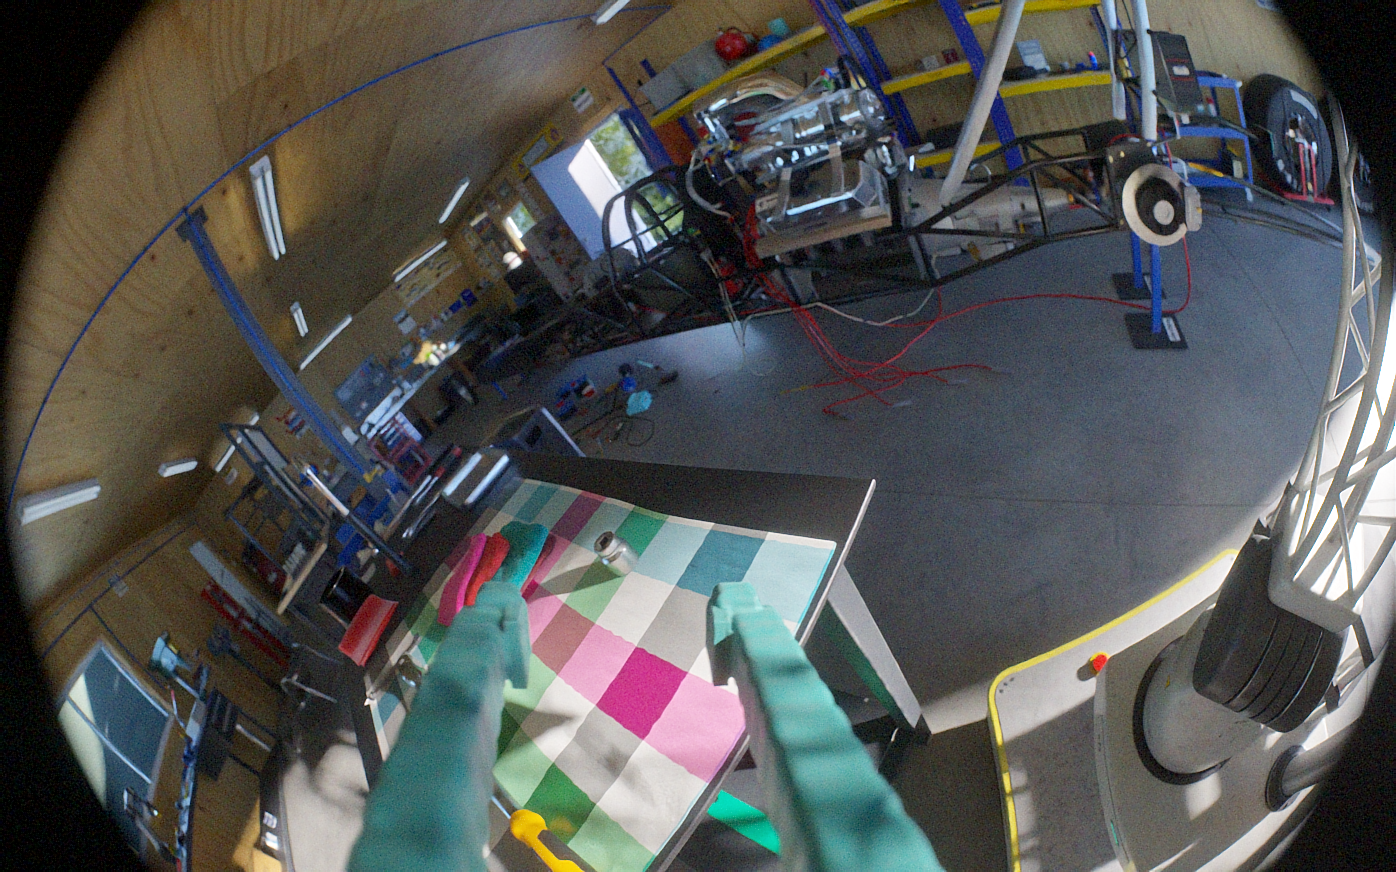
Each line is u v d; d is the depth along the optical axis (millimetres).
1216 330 929
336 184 2009
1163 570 701
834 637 466
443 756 87
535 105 3593
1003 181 1163
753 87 1490
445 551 711
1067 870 283
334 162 1743
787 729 119
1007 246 1454
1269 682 89
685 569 397
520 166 5065
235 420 3748
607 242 2467
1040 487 1124
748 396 2397
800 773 97
